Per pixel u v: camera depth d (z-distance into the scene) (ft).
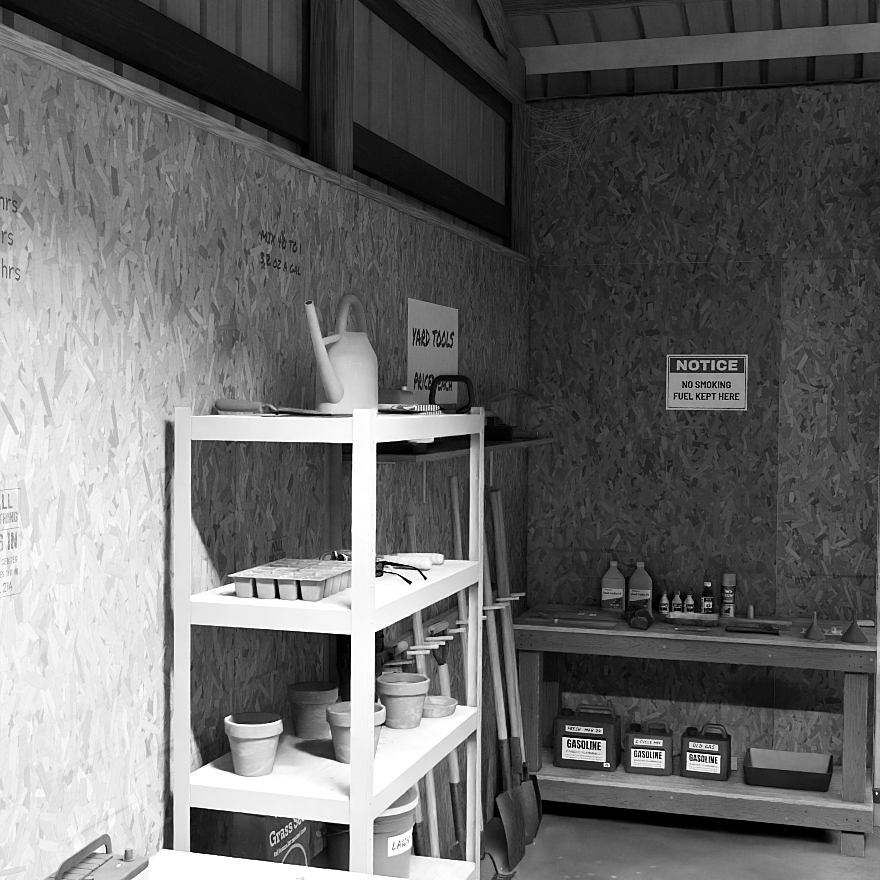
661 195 19.728
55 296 8.202
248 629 10.948
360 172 14.479
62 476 8.311
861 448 18.990
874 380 18.911
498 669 17.042
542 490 20.391
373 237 13.639
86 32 9.083
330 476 12.242
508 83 19.671
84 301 8.514
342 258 12.819
